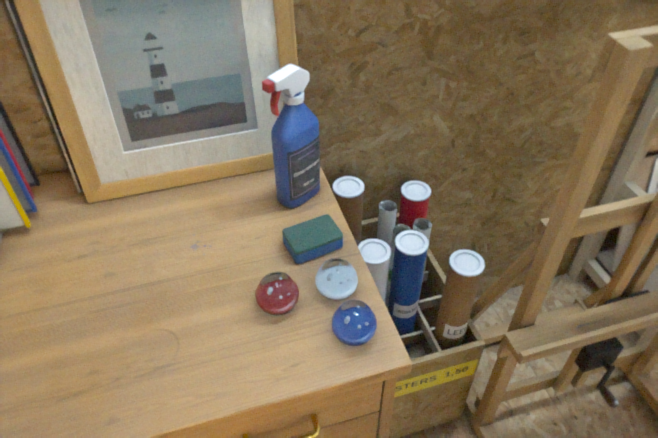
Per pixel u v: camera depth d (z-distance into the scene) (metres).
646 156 1.687
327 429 0.929
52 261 0.972
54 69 0.925
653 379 1.685
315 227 0.986
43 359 0.830
